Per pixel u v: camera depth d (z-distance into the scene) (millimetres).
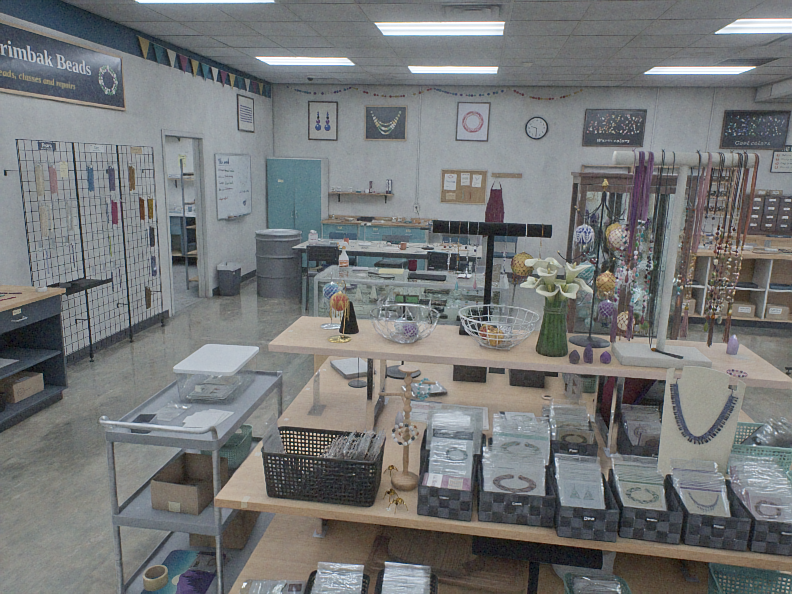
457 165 9608
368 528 2206
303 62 7636
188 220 10136
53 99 4849
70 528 2978
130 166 5690
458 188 9671
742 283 7265
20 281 4635
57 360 4462
